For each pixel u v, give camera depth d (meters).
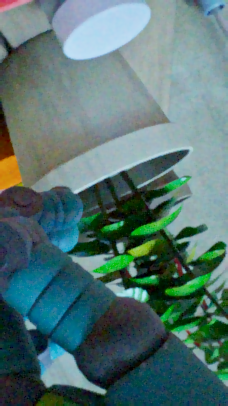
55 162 0.383
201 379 0.112
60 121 0.384
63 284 0.116
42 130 0.390
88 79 0.391
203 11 1.261
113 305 0.117
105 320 0.114
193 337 0.434
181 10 1.310
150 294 0.443
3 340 0.121
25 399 0.112
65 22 0.308
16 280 0.116
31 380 0.116
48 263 0.117
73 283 0.117
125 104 0.391
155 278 0.400
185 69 1.297
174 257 0.443
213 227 1.263
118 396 0.109
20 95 0.403
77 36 0.312
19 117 0.406
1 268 0.117
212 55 1.294
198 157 1.278
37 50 0.400
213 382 0.114
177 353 0.114
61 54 0.396
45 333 0.119
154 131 0.384
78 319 0.114
